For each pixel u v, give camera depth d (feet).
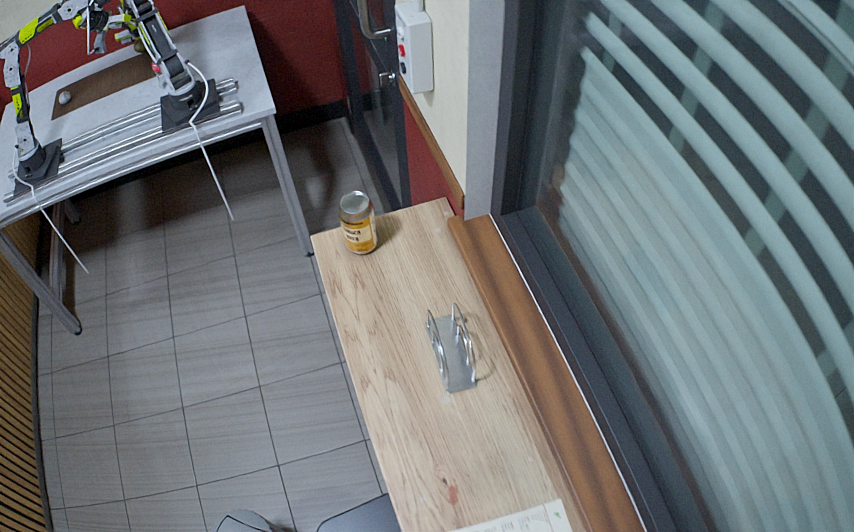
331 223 7.904
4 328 5.873
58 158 5.161
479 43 2.749
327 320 7.030
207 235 7.897
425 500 2.899
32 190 4.875
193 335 6.971
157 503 5.689
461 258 3.793
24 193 5.047
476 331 3.478
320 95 8.701
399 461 3.034
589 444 2.923
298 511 5.673
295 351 6.799
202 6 6.854
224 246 7.767
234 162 8.714
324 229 7.851
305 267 7.501
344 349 3.450
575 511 2.805
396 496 2.919
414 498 2.908
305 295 7.252
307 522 5.600
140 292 7.384
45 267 7.720
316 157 8.663
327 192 8.238
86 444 6.085
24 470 5.188
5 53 3.967
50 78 6.647
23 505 4.771
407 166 5.257
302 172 8.497
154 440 6.149
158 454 6.047
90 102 5.901
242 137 8.779
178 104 5.255
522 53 2.689
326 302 7.179
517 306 3.447
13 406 5.508
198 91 5.327
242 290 7.337
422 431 3.130
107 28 4.637
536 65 2.745
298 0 7.304
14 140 5.700
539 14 2.504
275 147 6.027
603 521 2.665
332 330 6.946
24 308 6.621
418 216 4.013
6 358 5.704
